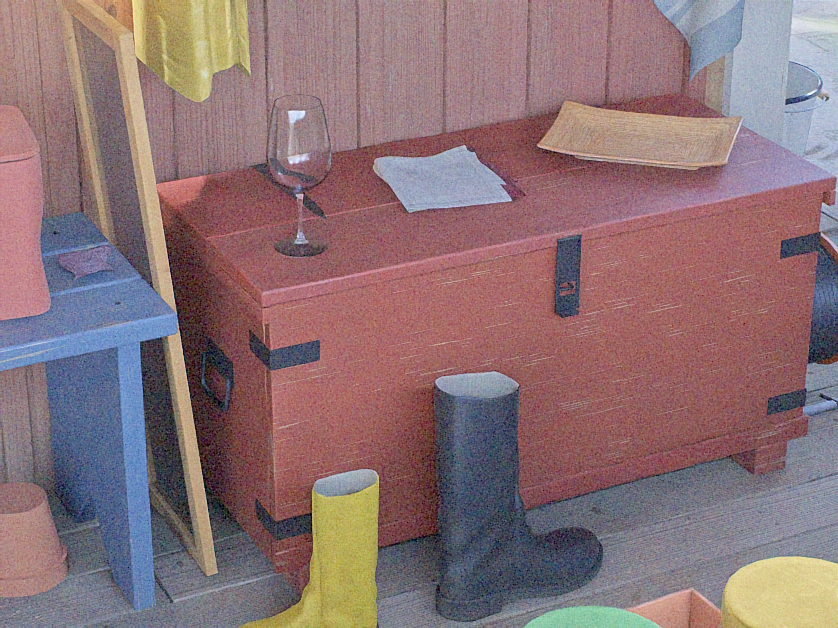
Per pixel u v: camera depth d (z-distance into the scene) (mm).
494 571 2842
